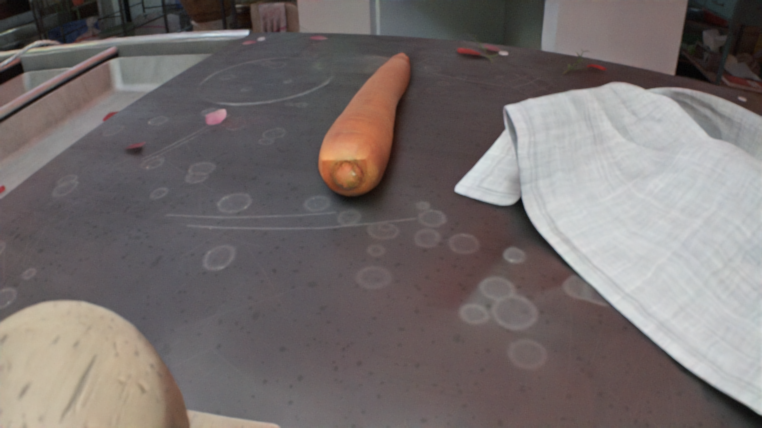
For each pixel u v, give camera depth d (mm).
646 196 183
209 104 292
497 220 183
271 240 177
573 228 172
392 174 213
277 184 209
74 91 426
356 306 148
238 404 119
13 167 342
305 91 301
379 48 377
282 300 151
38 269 163
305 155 230
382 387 123
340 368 129
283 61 358
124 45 489
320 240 176
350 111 205
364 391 122
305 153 231
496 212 187
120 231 183
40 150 365
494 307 146
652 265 150
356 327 141
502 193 195
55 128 399
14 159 353
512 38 1280
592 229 172
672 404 108
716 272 140
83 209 198
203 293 154
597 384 118
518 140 170
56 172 230
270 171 218
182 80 338
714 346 120
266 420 115
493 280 155
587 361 125
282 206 195
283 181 211
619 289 146
